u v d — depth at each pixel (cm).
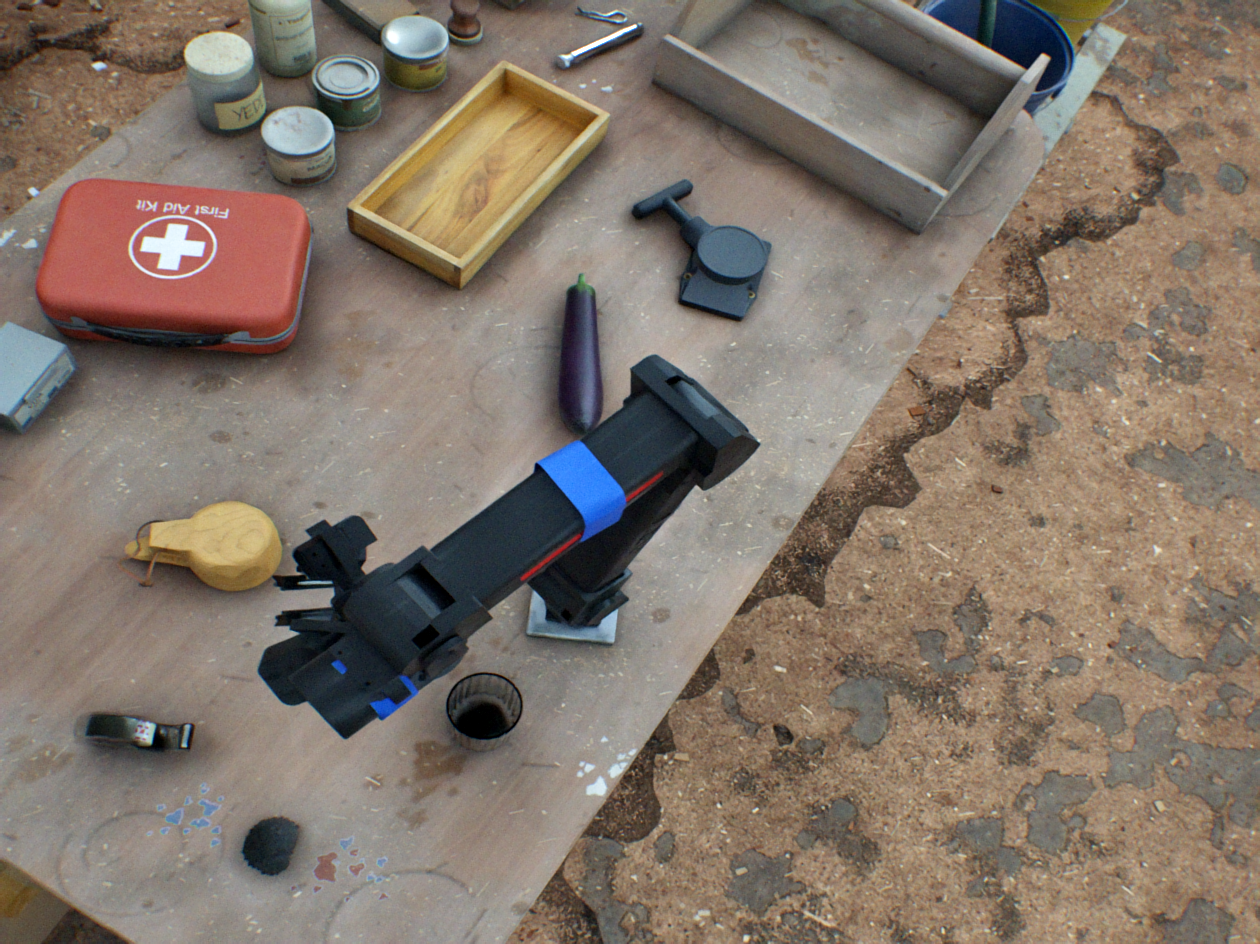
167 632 109.7
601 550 95.9
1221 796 197.5
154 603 110.7
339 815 104.8
